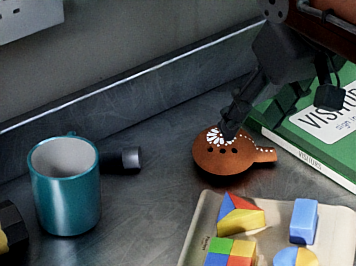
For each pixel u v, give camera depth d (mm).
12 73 1121
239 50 1331
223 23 1312
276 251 1056
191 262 1048
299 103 1279
